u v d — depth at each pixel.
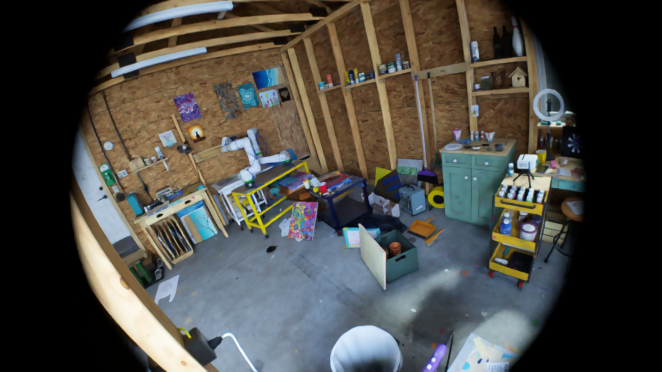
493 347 0.600
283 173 3.367
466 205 2.274
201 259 3.146
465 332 1.395
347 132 3.997
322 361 1.493
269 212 4.009
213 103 3.622
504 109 2.070
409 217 2.789
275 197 4.517
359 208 3.089
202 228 3.666
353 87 3.440
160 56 2.410
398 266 1.942
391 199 3.253
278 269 2.545
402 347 1.441
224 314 2.105
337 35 3.188
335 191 2.663
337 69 3.331
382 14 2.551
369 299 1.882
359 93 3.406
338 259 2.441
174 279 2.820
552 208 1.907
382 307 1.777
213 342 0.637
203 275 2.779
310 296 2.077
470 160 2.044
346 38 3.108
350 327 1.689
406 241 2.075
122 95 2.791
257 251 2.985
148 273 2.841
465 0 1.847
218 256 3.111
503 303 1.478
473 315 1.483
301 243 2.893
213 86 3.573
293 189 3.092
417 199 2.712
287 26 3.708
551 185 1.413
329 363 1.468
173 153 3.369
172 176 3.409
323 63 3.676
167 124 3.249
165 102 3.178
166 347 0.517
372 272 2.126
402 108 2.974
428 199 2.760
